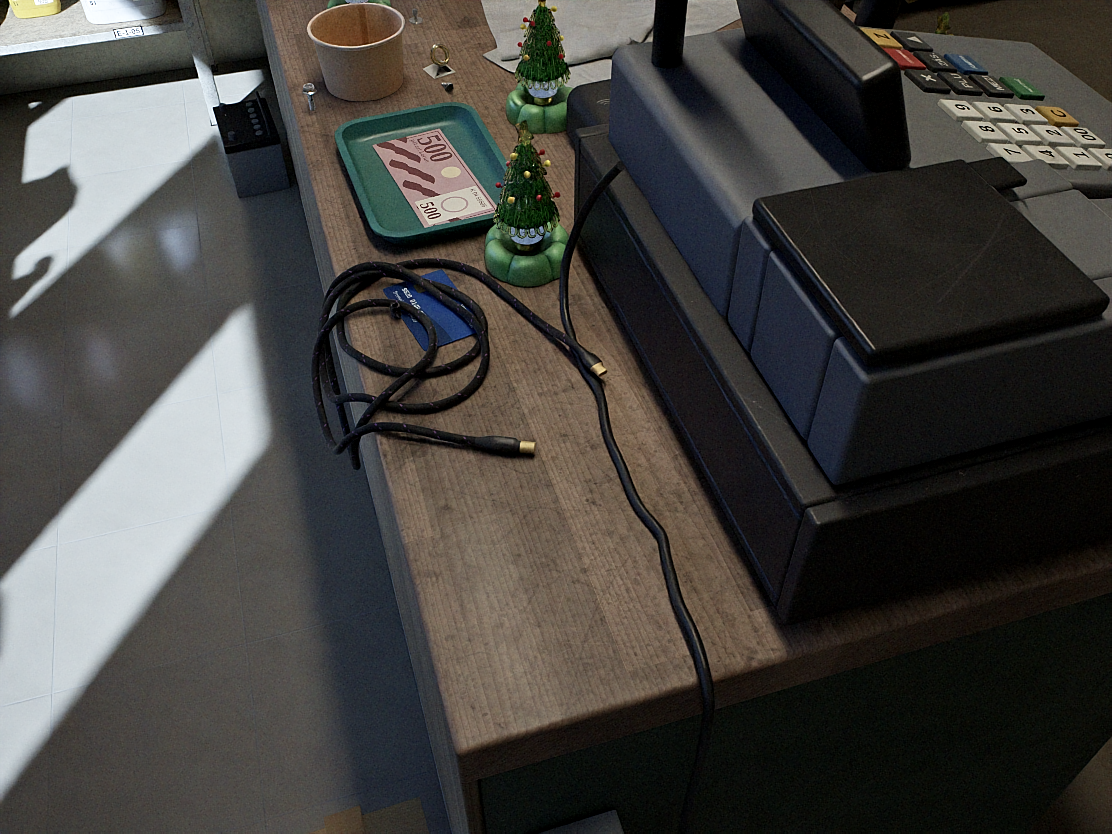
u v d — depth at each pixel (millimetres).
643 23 1129
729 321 630
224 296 2252
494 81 1062
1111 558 643
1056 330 508
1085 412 566
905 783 839
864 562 571
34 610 1695
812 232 542
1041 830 1436
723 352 618
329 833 1288
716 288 639
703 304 649
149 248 2373
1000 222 547
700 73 703
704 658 584
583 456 704
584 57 1078
